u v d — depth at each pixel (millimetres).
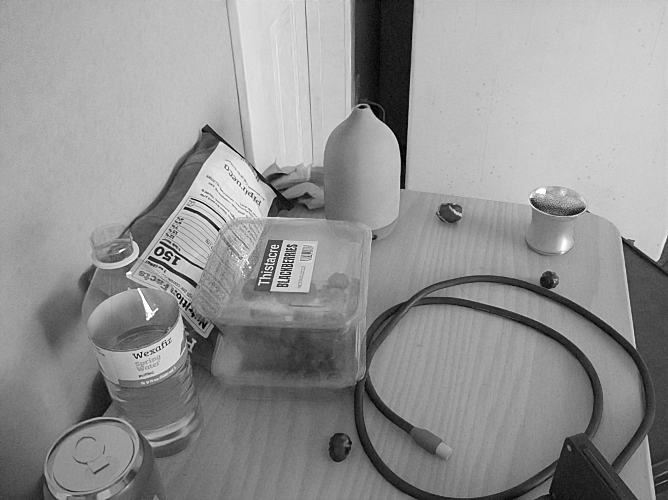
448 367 597
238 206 711
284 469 514
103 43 547
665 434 939
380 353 614
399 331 637
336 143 692
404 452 524
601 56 1459
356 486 500
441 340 626
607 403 560
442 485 499
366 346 611
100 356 454
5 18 428
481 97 1570
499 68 1519
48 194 492
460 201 826
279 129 1494
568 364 597
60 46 489
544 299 671
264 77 1324
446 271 712
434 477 505
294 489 499
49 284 505
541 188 736
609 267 711
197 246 636
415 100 1607
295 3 1504
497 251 739
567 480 436
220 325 622
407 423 534
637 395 566
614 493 390
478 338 627
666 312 1148
